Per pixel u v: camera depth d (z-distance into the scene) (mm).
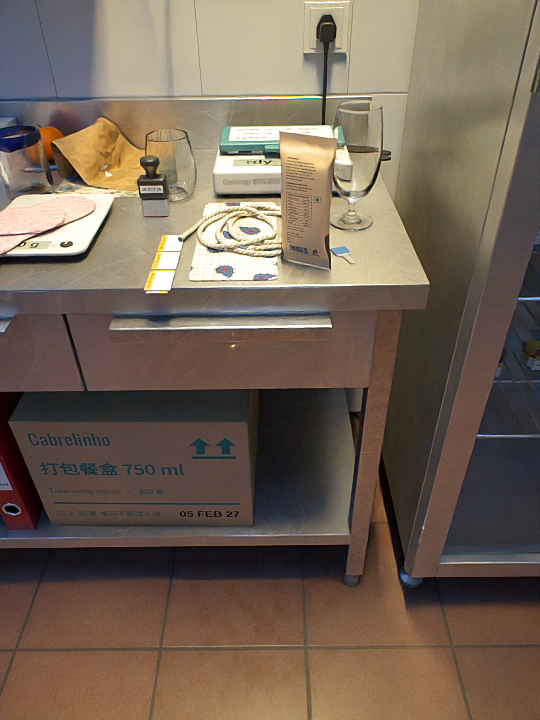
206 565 1299
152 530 1143
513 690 1079
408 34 1088
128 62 1117
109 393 1027
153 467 1038
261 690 1085
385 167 1246
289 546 1336
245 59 1114
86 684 1099
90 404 1004
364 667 1116
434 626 1179
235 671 1114
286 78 1135
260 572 1283
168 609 1217
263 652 1142
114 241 851
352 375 843
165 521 1140
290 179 704
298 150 687
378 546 1332
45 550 1337
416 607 1212
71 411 991
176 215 925
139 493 1085
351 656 1133
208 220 886
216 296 748
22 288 743
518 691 1078
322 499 1198
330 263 765
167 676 1108
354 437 1616
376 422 936
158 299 751
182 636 1170
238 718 1048
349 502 1191
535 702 1062
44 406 1002
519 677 1097
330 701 1068
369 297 750
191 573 1284
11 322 770
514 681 1092
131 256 812
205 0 1053
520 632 1167
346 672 1109
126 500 1099
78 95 1154
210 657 1136
